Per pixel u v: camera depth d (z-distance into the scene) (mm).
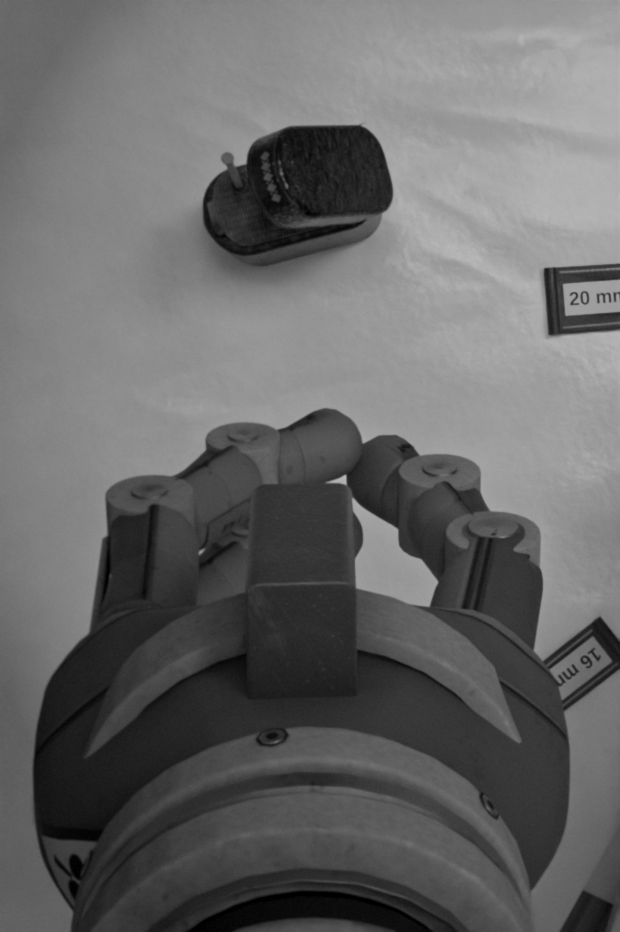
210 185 578
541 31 620
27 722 609
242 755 258
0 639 608
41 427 610
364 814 247
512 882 263
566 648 614
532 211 619
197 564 342
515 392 618
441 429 616
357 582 614
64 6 613
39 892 608
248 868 244
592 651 614
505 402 617
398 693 279
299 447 380
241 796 251
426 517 375
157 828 252
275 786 252
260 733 261
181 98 614
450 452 616
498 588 343
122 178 612
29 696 609
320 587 269
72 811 280
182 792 256
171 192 613
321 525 283
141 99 613
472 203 618
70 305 611
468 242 618
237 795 251
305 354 614
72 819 279
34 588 609
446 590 345
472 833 259
